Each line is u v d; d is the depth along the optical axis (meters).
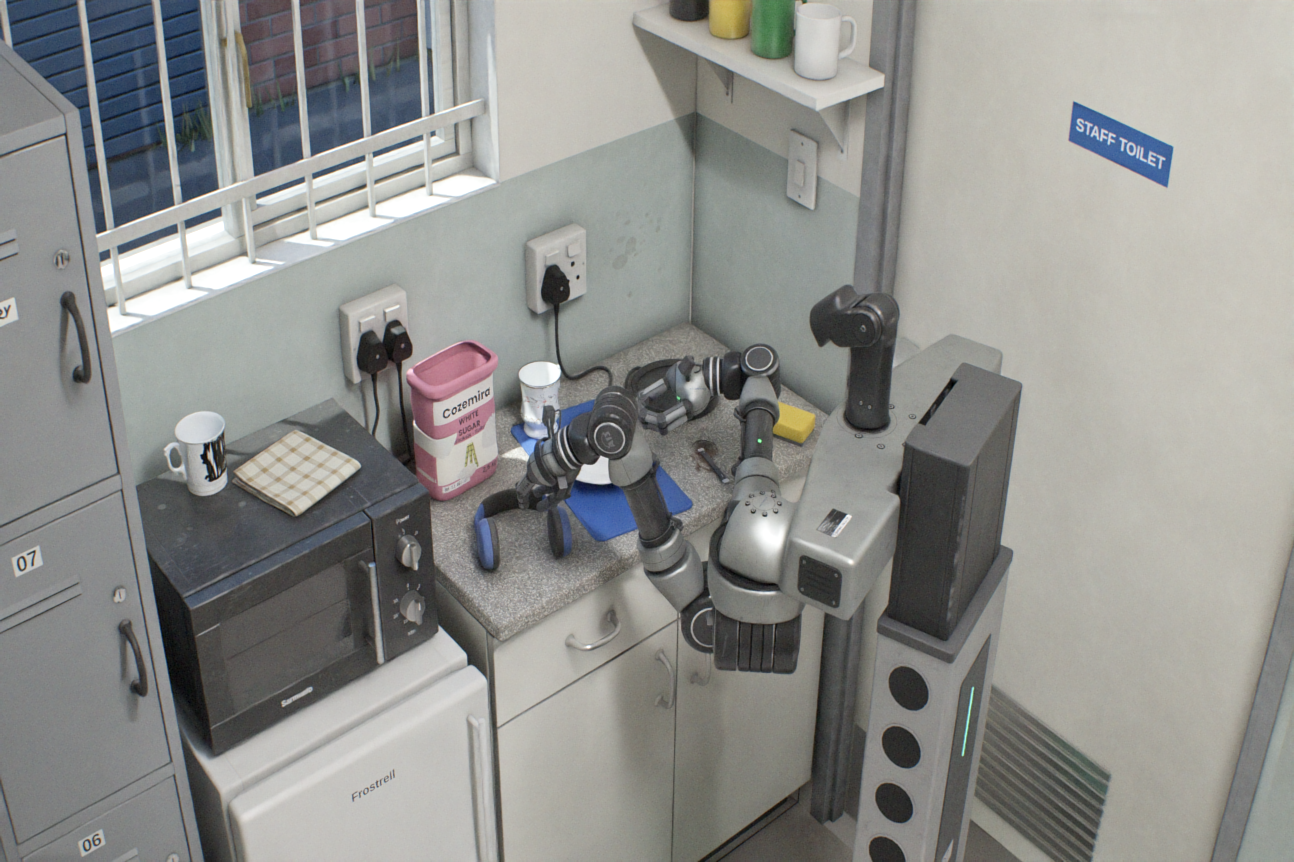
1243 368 2.288
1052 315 2.572
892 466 2.032
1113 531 2.598
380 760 2.408
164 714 2.154
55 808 2.078
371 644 2.443
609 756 2.877
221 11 2.400
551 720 2.723
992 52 2.506
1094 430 2.569
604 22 2.842
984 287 2.679
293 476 2.442
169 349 2.470
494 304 2.918
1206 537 2.438
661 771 3.010
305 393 2.693
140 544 2.024
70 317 1.832
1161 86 2.259
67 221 1.783
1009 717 2.938
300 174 2.562
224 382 2.568
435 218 2.747
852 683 3.284
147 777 2.173
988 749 3.013
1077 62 2.373
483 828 2.642
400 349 2.710
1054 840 2.931
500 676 2.589
